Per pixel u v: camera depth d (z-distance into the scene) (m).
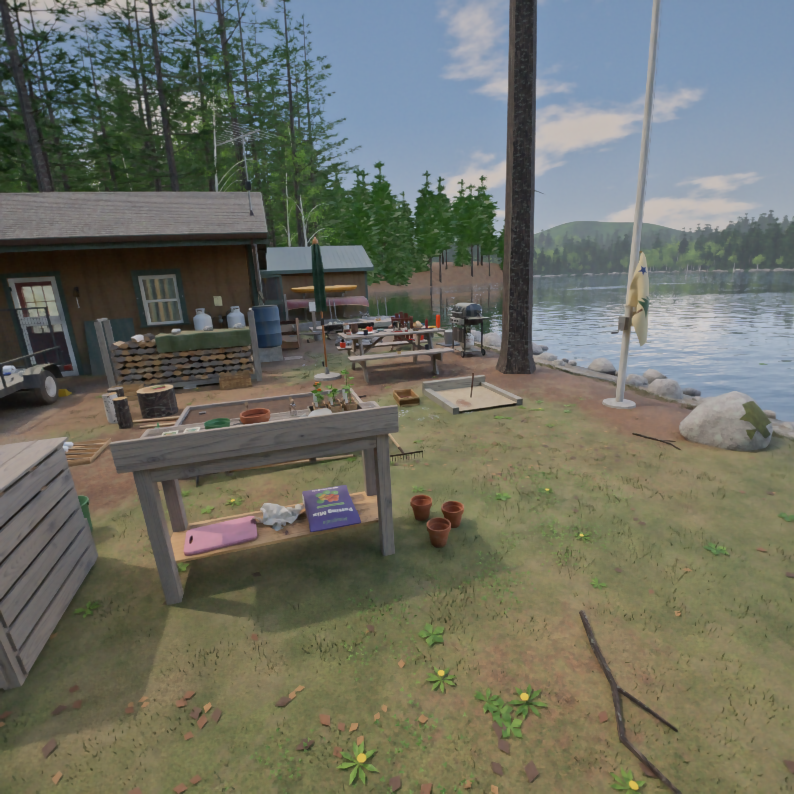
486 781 1.356
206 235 7.715
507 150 6.384
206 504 3.224
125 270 8.376
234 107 22.574
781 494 2.990
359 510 2.652
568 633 1.924
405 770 1.400
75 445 4.435
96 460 4.148
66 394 6.845
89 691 1.715
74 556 2.298
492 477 3.465
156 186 23.488
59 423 5.398
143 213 8.782
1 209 8.476
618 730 1.477
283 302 16.771
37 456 2.110
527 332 6.884
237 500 3.268
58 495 2.223
